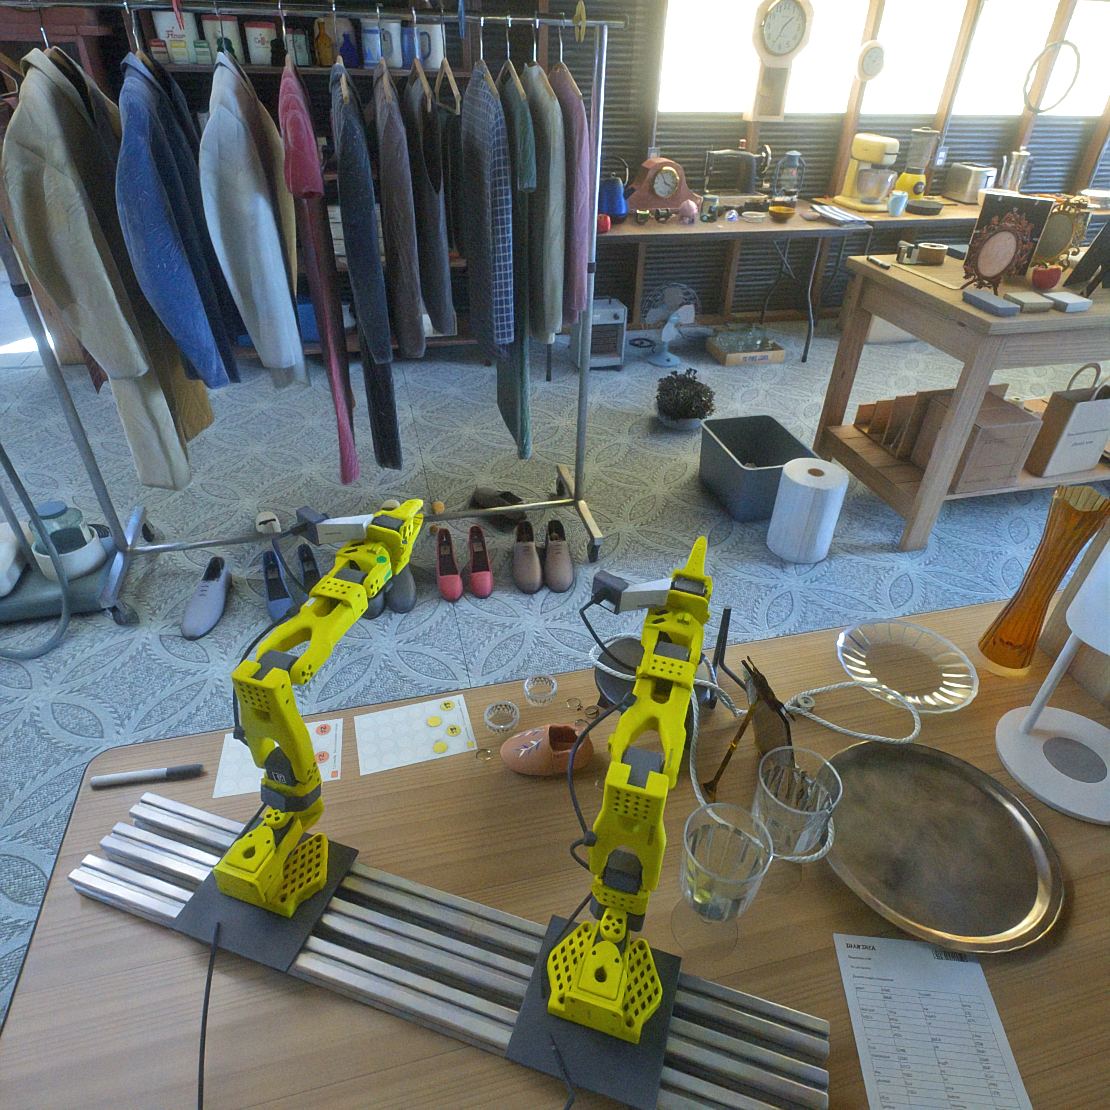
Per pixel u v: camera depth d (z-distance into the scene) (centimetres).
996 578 255.5
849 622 234.0
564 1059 65.1
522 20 178.2
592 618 232.0
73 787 176.1
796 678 109.5
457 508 282.2
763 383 391.9
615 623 230.3
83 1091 65.1
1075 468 277.5
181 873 78.8
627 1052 65.7
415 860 84.0
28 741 186.7
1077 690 109.2
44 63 154.0
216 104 157.3
